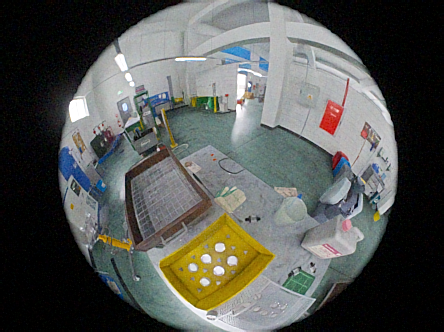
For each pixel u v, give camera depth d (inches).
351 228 4.15
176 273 8.28
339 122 54.76
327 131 71.95
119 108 110.67
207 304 3.57
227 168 25.03
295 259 9.70
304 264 8.40
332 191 30.58
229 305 4.24
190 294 5.53
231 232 14.43
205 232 10.24
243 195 18.99
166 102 175.48
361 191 14.33
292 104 95.17
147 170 17.76
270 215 16.50
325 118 66.98
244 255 11.56
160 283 16.60
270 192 20.11
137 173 16.25
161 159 19.75
